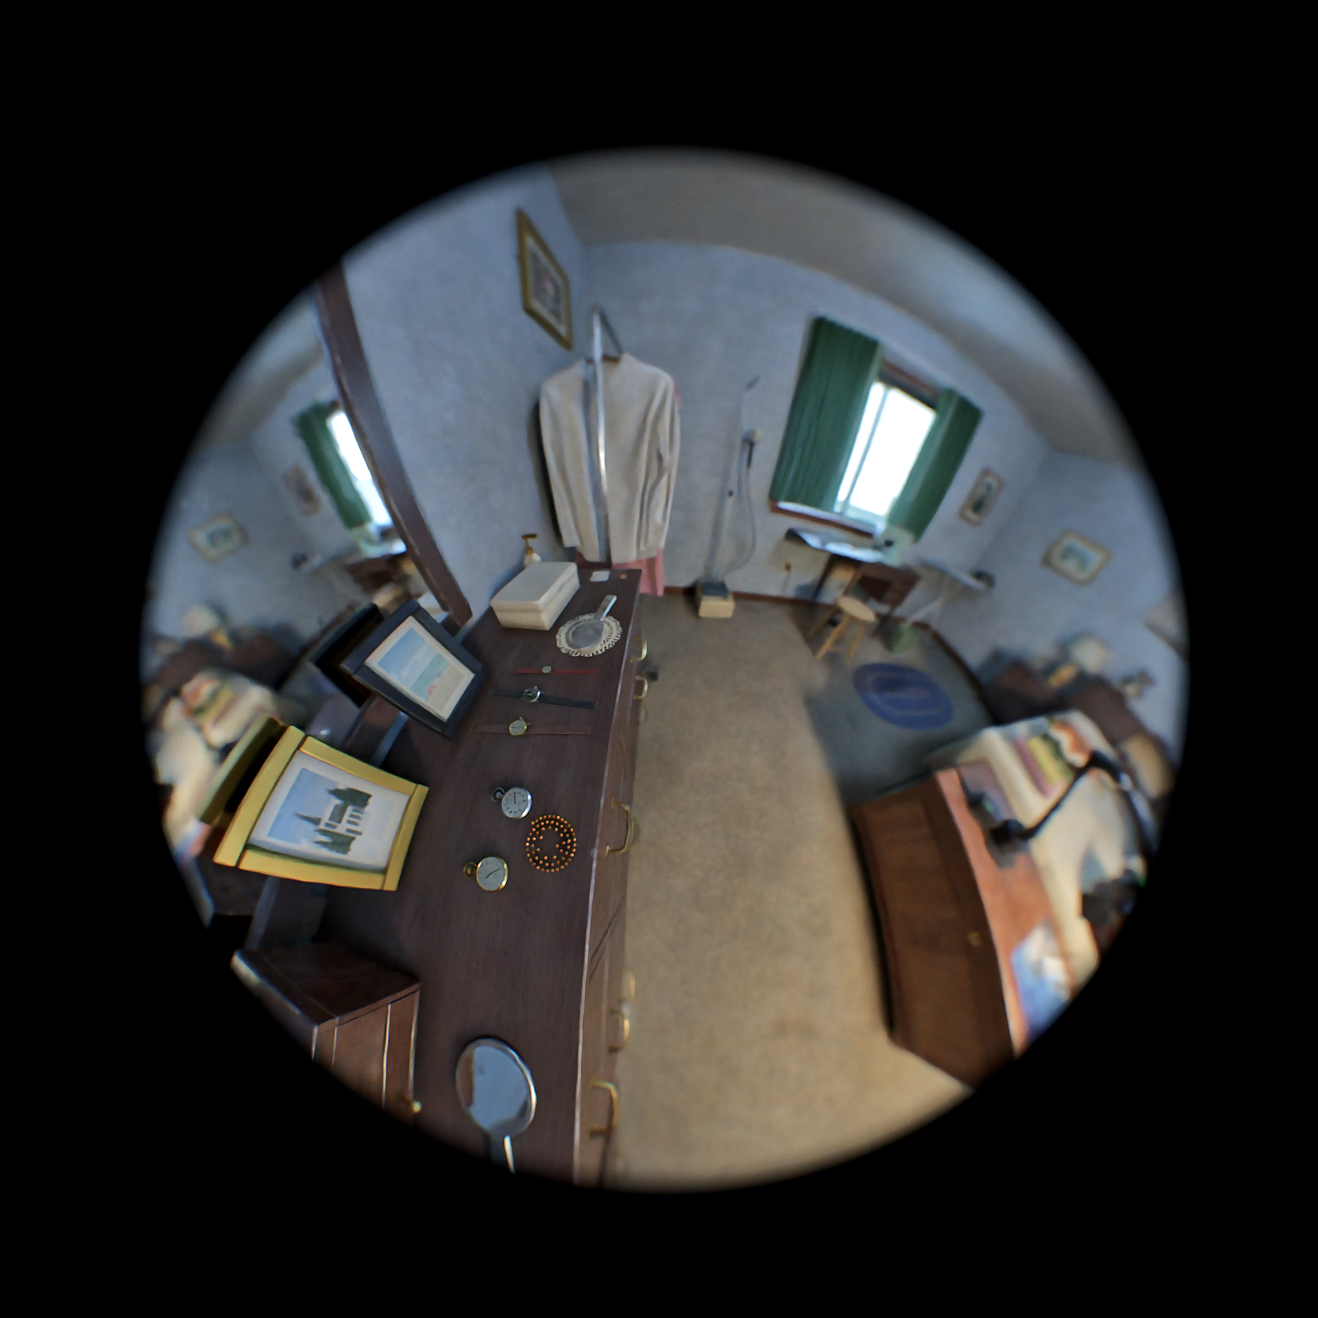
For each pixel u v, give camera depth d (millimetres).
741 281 449
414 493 297
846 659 1580
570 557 1215
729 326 653
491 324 255
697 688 1419
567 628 534
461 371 267
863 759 1108
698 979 503
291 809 90
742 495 1459
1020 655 1103
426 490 322
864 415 844
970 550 1389
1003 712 1110
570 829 261
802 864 780
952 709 1350
